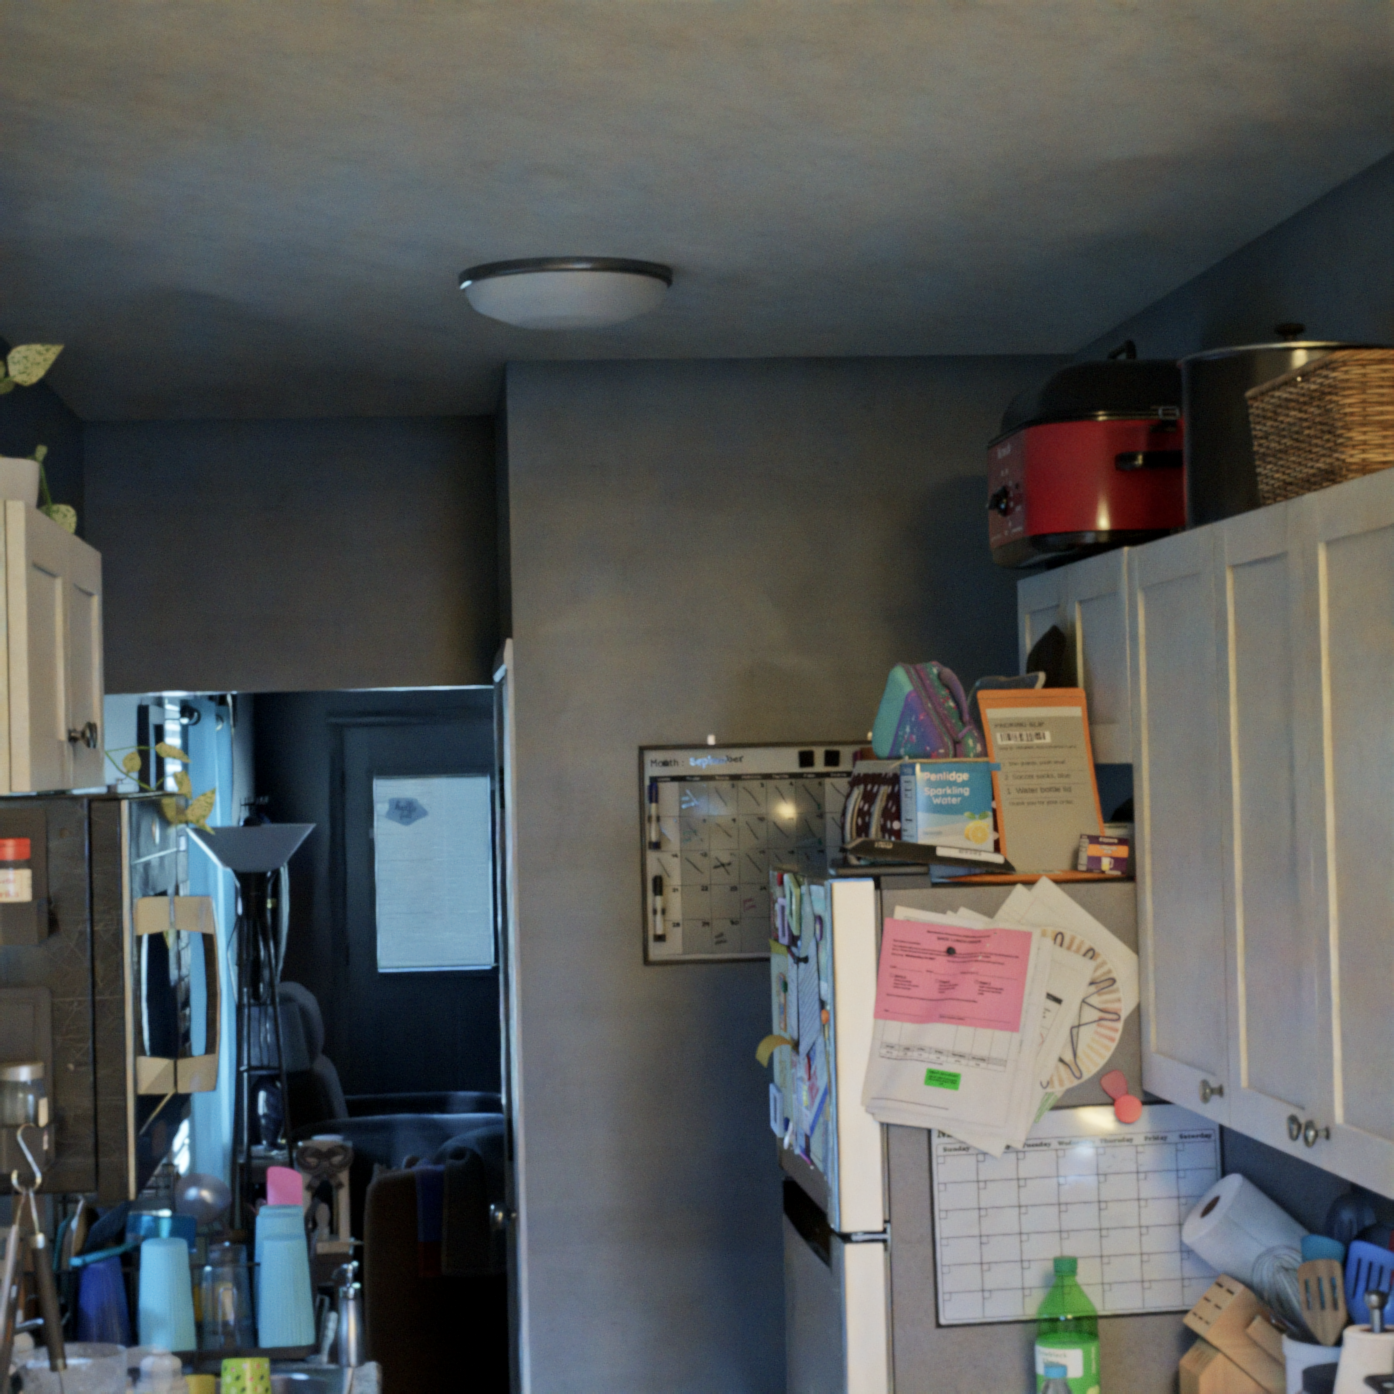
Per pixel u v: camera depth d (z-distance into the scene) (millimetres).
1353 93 3673
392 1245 7808
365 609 6756
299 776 13528
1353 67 3533
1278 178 4209
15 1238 2964
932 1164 4169
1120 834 4397
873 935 4171
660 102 3627
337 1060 13498
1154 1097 4201
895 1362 4159
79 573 3595
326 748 13542
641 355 5867
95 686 3788
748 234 4550
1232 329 4841
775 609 5928
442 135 3785
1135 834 4196
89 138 3750
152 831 3350
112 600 6705
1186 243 4729
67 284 4854
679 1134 5885
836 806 5921
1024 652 4924
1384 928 3146
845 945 4167
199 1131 8596
